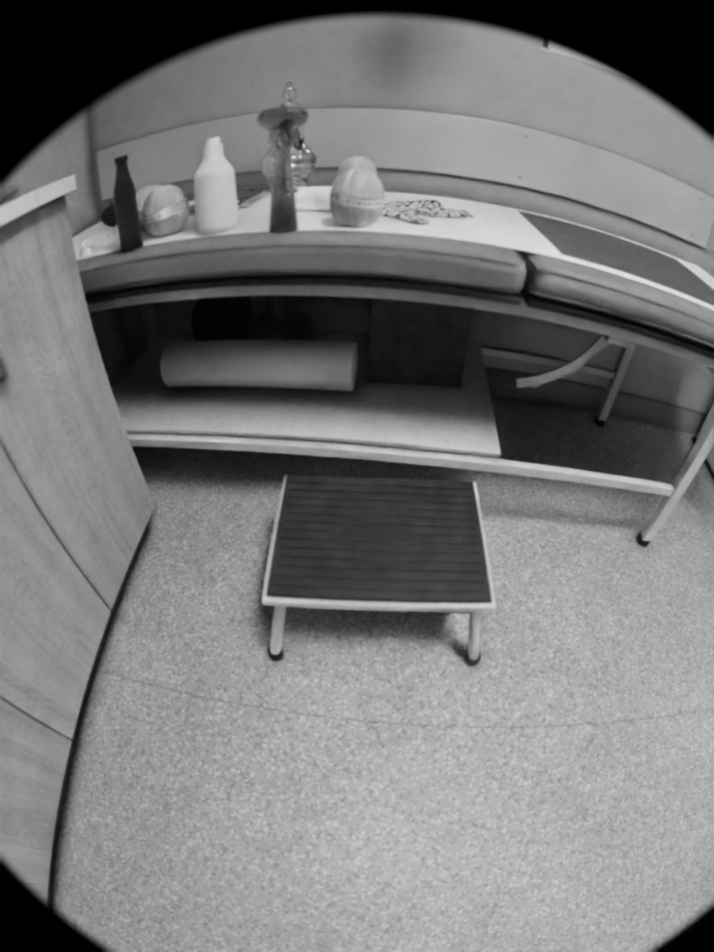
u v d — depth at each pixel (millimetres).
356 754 799
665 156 782
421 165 969
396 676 909
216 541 1100
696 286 749
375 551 824
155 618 951
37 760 528
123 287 650
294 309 1379
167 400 1082
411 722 846
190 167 956
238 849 652
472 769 784
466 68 708
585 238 823
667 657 936
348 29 620
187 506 1167
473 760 796
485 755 803
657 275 718
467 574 802
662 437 1504
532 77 695
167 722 801
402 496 911
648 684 893
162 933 498
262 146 924
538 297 659
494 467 1001
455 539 850
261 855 650
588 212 1009
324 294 714
